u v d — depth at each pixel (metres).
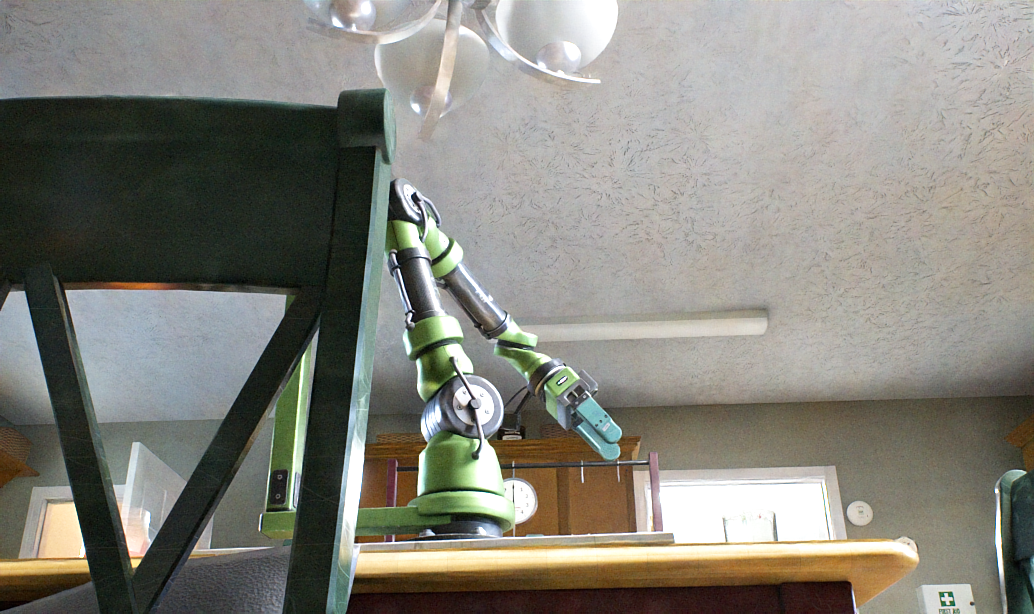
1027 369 5.047
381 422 5.508
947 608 4.819
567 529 4.882
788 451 5.306
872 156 3.366
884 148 3.325
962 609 4.813
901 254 3.971
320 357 0.649
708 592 0.966
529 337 1.541
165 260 0.664
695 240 3.856
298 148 0.694
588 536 0.948
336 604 0.606
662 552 0.922
